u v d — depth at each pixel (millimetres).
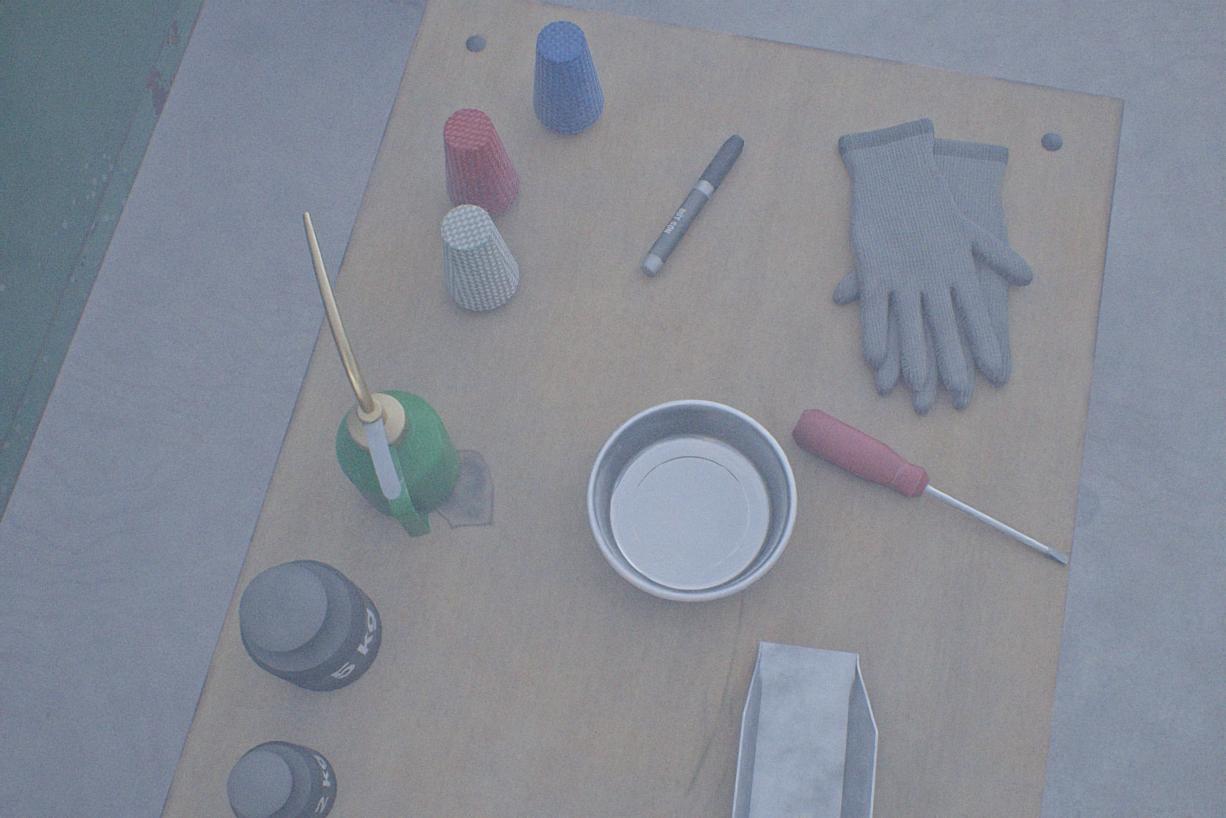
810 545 867
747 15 2009
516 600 861
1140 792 1610
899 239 913
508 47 1005
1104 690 1653
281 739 837
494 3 1019
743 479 872
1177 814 1600
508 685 843
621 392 908
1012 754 818
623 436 848
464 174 897
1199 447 1754
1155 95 1937
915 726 825
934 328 892
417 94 994
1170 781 1613
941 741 822
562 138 977
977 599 851
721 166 947
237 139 1968
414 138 981
